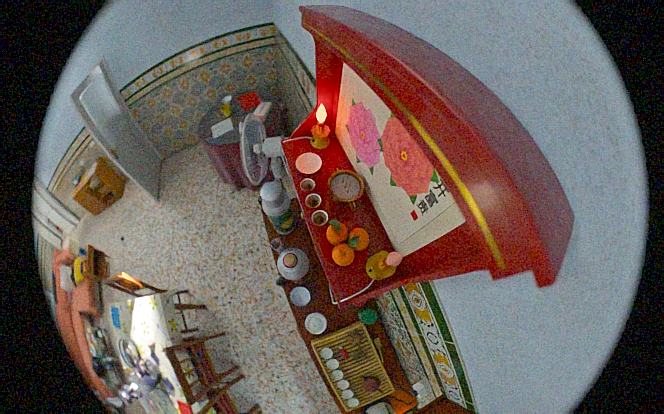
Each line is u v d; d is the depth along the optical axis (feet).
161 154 6.723
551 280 0.204
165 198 6.171
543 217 0.261
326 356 2.395
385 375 2.320
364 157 1.770
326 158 2.219
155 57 3.087
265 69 6.273
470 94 0.428
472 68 0.572
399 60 0.462
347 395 2.097
